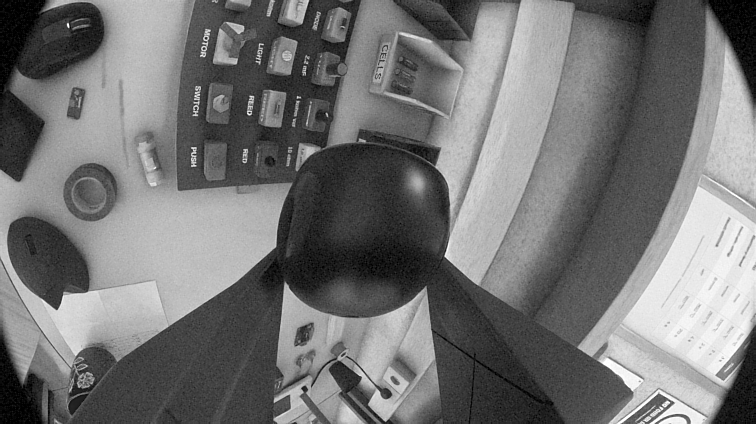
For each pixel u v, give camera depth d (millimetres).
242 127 223
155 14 123
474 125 474
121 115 145
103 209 150
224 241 296
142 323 228
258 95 219
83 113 113
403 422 758
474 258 477
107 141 143
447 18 317
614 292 136
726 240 145
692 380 158
